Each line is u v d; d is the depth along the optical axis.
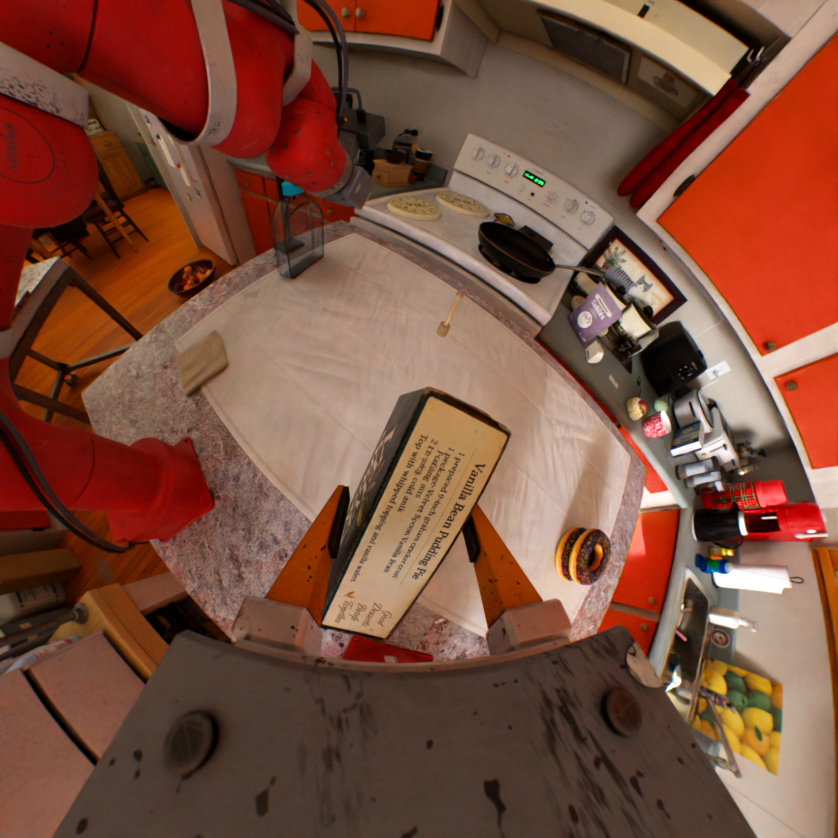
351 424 0.362
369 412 0.375
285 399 0.349
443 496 0.078
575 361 0.658
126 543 0.704
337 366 0.388
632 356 0.824
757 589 0.391
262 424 0.328
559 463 0.427
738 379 0.600
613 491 0.444
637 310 0.684
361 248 0.513
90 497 0.104
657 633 0.437
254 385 0.343
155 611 0.447
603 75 0.266
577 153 0.496
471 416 0.077
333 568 0.087
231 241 1.191
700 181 0.223
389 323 0.441
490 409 0.427
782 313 0.243
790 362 0.279
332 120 0.135
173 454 0.219
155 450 0.204
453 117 0.588
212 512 0.264
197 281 1.230
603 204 0.590
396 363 0.414
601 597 0.351
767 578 0.361
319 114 0.122
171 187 0.895
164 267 1.315
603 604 0.346
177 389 0.301
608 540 0.320
